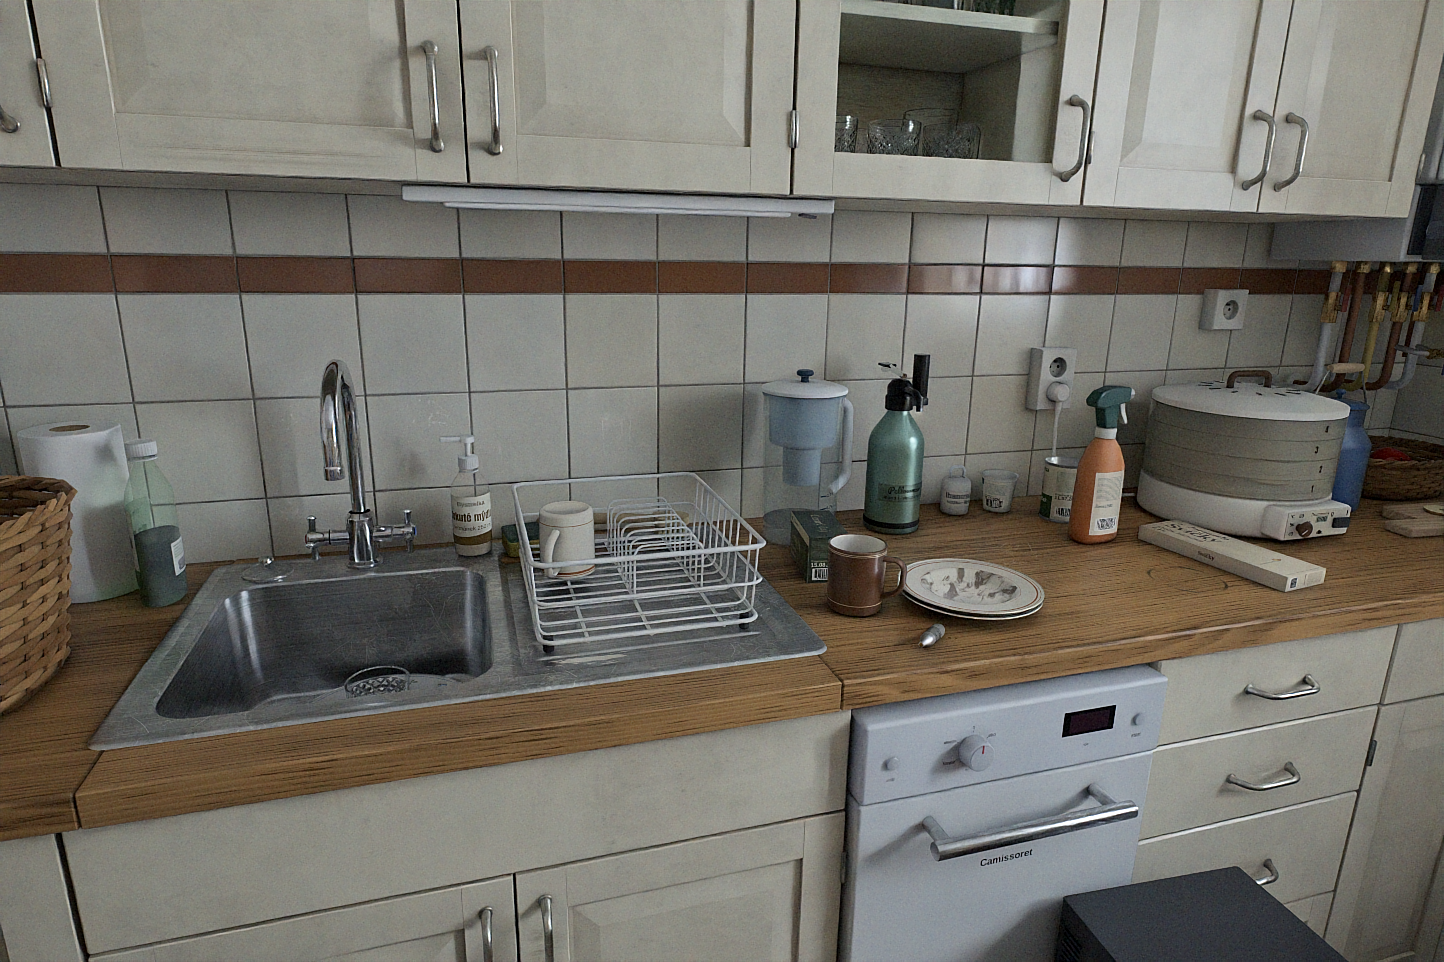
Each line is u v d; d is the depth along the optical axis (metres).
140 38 0.850
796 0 1.040
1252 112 1.264
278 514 1.294
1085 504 1.405
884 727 0.989
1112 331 1.667
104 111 0.855
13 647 0.850
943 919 1.103
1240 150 1.275
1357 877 1.393
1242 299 1.700
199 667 1.024
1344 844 1.359
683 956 1.019
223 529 1.277
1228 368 1.781
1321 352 1.692
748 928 1.038
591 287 1.347
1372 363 1.902
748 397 1.474
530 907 0.936
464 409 1.337
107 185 1.113
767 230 1.409
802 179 1.086
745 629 1.087
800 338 1.475
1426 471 1.681
